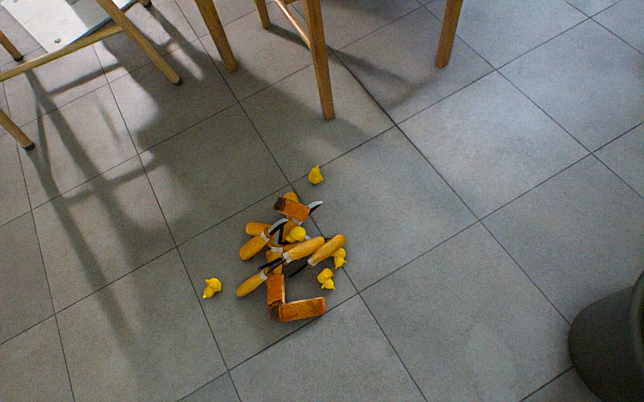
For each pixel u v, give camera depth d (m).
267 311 0.745
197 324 0.752
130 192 0.907
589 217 0.738
